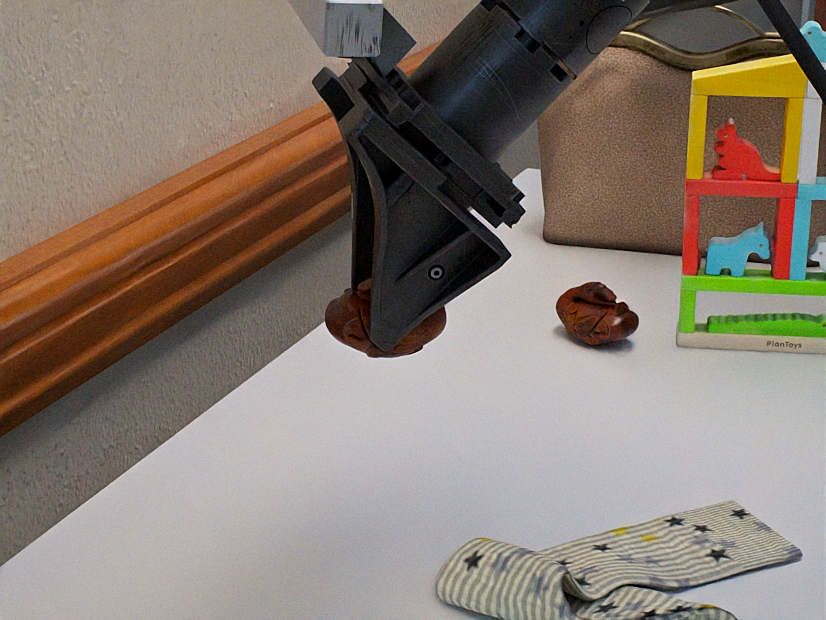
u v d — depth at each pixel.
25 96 0.928
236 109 1.146
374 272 0.746
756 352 1.060
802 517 0.858
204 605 0.783
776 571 0.808
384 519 0.860
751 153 1.016
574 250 1.245
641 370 1.035
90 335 0.994
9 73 0.912
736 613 0.773
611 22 0.722
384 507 0.872
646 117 1.196
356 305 0.773
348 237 1.345
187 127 1.091
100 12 0.981
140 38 1.024
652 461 0.919
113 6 0.993
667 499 0.877
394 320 0.762
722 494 0.882
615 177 1.216
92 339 1.001
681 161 1.196
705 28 2.307
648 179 1.207
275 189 1.161
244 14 1.136
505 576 0.758
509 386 1.015
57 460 1.013
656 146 1.199
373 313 0.758
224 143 1.138
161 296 1.065
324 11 0.670
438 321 0.779
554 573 0.742
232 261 1.145
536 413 0.978
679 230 1.217
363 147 0.699
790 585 0.796
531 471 0.909
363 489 0.891
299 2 0.724
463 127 0.724
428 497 0.882
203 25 1.090
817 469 0.908
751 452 0.928
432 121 0.709
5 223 0.929
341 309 0.775
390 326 0.763
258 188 1.125
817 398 0.994
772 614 0.772
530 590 0.746
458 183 0.749
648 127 1.197
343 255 1.342
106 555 0.828
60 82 0.956
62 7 0.947
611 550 0.817
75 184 0.985
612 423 0.964
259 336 1.230
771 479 0.897
